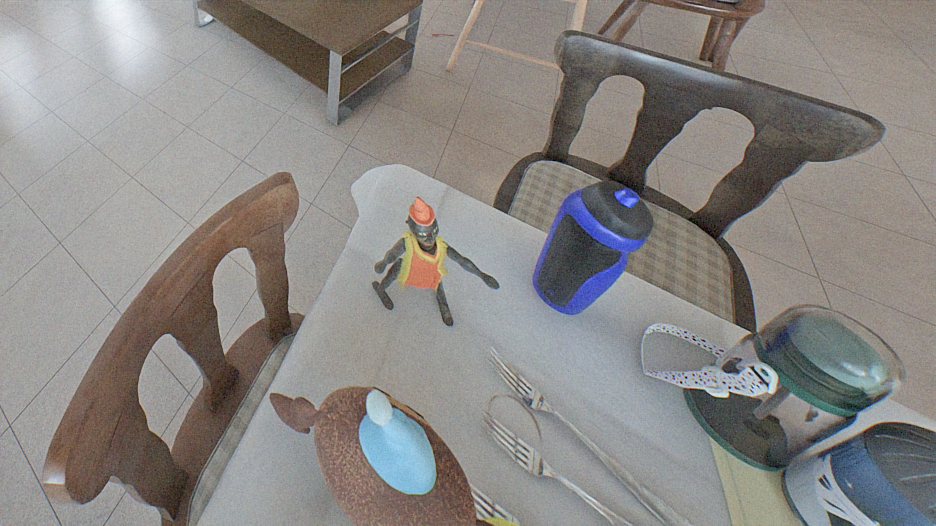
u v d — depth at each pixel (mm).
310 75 1868
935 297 1101
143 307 534
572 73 969
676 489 400
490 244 614
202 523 407
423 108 1847
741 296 771
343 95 1736
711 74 831
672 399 455
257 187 660
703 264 802
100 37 2595
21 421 1025
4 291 1299
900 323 1059
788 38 2073
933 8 2195
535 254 597
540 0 2574
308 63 1946
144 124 1895
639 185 963
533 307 540
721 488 399
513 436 436
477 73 2024
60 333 1186
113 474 469
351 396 392
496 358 488
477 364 494
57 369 1112
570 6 2488
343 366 502
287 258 1320
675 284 775
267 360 732
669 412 446
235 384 716
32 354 1146
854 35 2054
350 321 542
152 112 1961
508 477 415
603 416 448
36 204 1567
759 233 1276
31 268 1356
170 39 2511
